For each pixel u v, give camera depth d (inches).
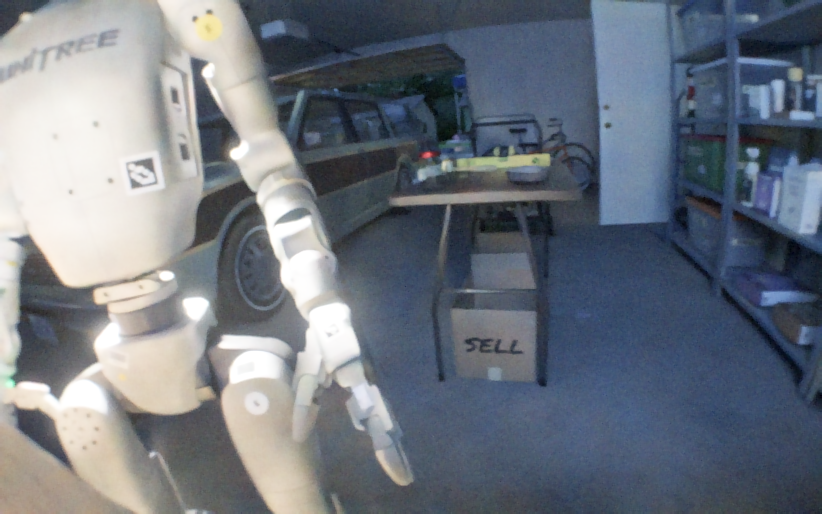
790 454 32.24
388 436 10.66
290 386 16.10
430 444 45.95
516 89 219.63
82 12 9.39
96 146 10.74
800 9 32.86
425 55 192.34
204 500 38.02
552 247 114.22
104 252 12.16
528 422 47.52
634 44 107.90
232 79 13.96
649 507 32.06
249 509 37.13
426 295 90.39
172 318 15.17
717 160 71.97
